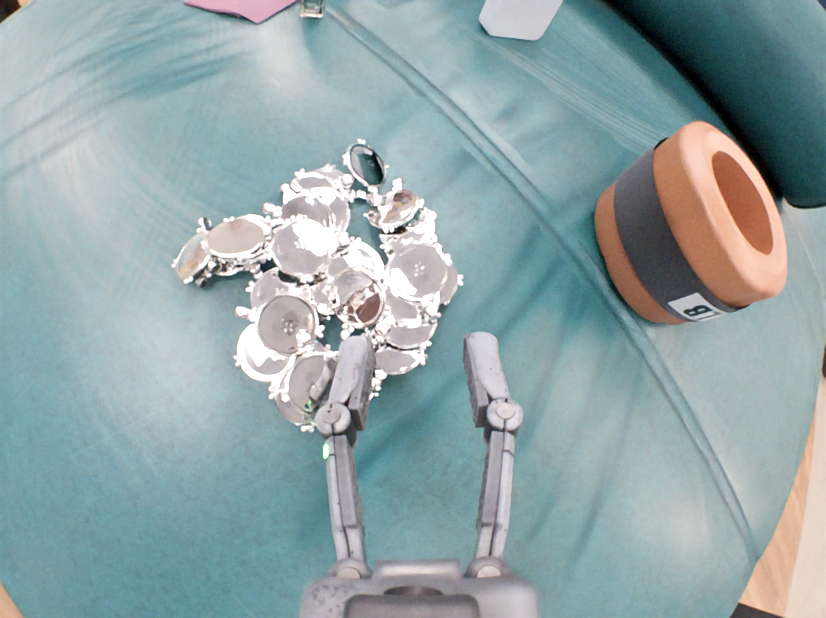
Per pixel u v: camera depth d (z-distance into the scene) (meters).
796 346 0.288
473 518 0.167
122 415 0.139
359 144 0.191
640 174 0.180
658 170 0.164
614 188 0.210
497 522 0.080
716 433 0.223
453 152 0.221
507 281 0.204
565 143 0.249
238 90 0.198
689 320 0.193
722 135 0.159
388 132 0.212
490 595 0.059
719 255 0.139
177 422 0.146
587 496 0.183
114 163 0.167
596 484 0.186
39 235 0.145
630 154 0.271
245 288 0.170
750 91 0.278
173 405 0.148
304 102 0.206
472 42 0.259
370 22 0.245
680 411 0.226
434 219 0.203
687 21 0.282
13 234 0.138
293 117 0.201
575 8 0.341
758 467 0.227
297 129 0.199
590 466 0.188
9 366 0.123
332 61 0.221
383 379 0.175
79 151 0.163
